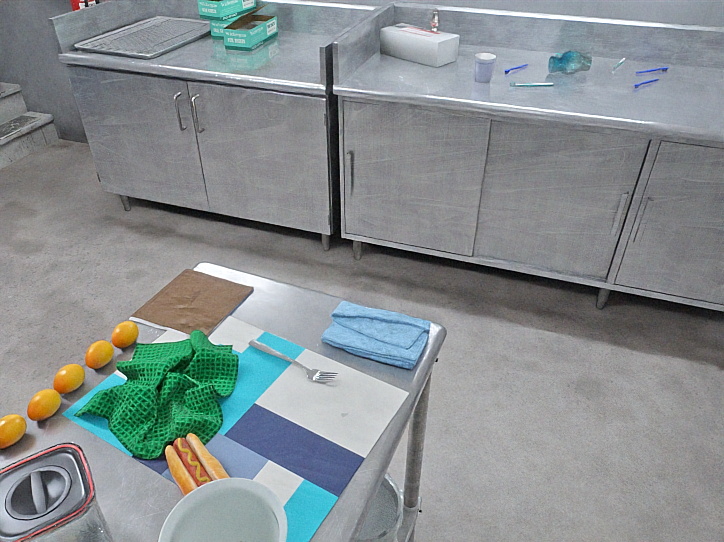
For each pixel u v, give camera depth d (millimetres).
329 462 916
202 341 1084
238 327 1173
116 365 1033
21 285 2752
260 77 2466
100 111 2871
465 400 2189
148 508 853
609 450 2009
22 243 3045
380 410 1001
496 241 2582
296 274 2833
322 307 1229
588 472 1938
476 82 2373
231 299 1243
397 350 1082
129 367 1025
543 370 2317
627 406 2169
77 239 3078
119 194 3251
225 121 2660
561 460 1976
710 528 1779
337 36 2417
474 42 2811
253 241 3069
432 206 2560
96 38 2885
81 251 2986
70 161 3843
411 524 1501
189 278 1302
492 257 2629
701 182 2127
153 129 2825
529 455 1991
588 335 2485
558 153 2265
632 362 2355
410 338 1111
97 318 2562
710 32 2472
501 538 1751
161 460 918
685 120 2048
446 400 2189
